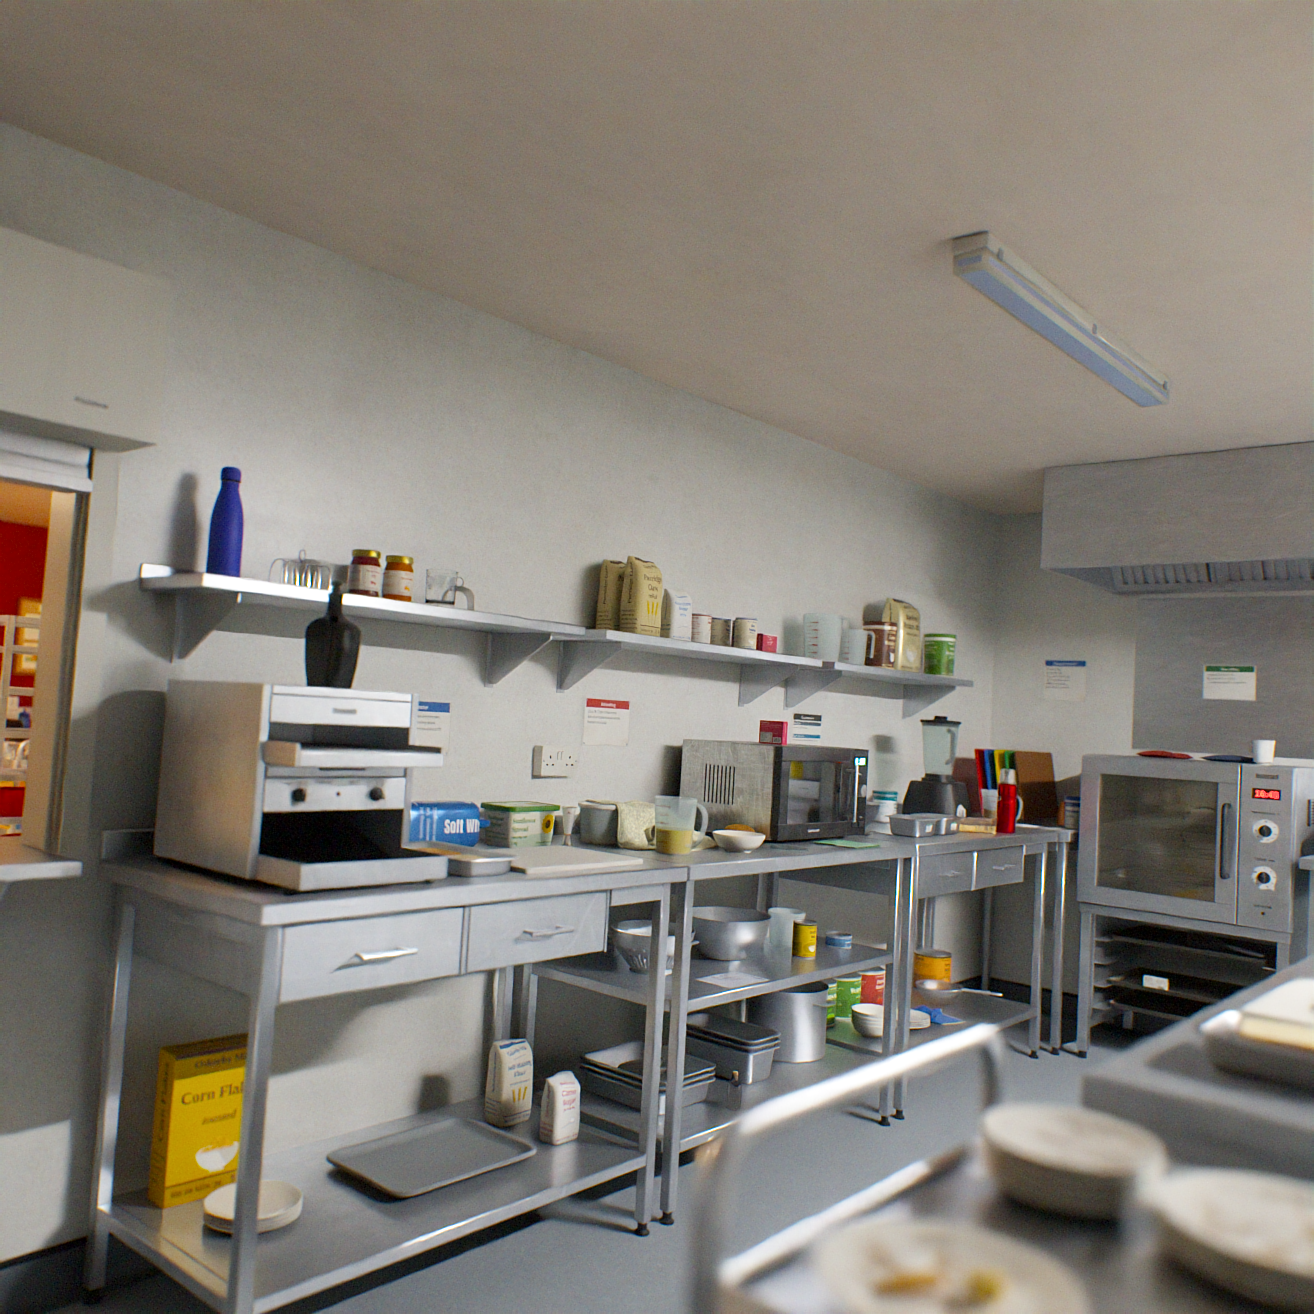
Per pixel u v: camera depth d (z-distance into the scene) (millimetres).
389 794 2430
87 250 2412
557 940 2602
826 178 2323
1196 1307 844
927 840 3962
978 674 5580
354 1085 2920
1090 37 1808
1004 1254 884
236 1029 2677
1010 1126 1080
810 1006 3689
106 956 2451
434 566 3100
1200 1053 1396
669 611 3526
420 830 2833
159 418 2322
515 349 3314
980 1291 815
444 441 3123
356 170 2410
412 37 1916
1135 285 2772
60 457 2346
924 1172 1023
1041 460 4561
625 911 3683
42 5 1888
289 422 2770
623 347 3466
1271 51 1816
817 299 2984
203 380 2606
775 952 3647
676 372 3685
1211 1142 1196
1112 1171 966
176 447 2559
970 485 5093
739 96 2038
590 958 3395
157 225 2524
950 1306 811
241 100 2153
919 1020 4193
